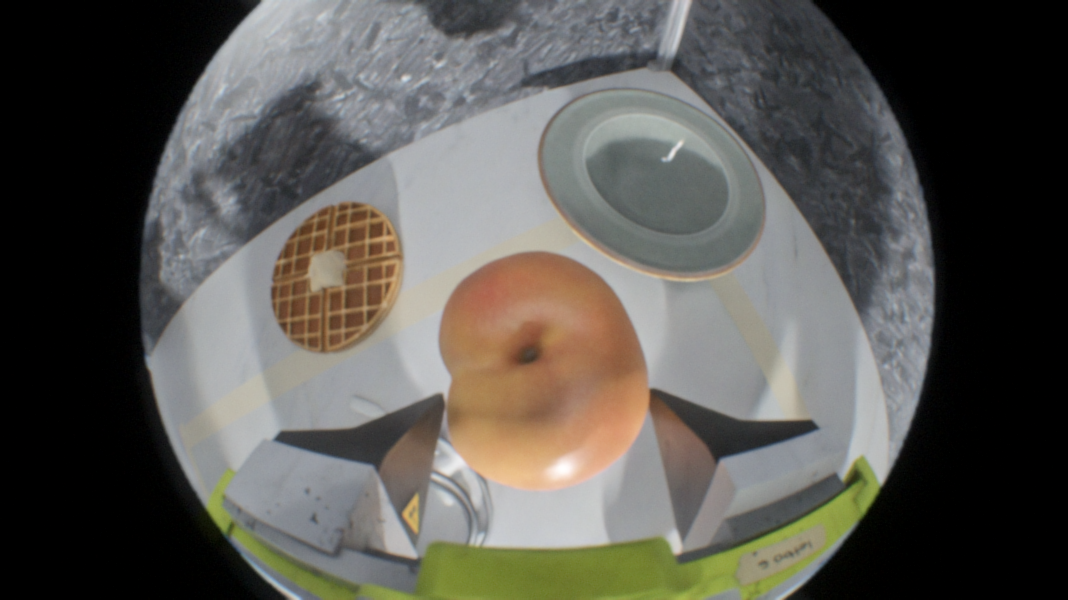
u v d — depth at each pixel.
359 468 0.066
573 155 0.354
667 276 0.304
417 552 0.260
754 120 0.398
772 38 0.275
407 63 0.313
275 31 0.173
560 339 0.114
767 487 0.056
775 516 0.053
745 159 0.360
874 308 0.310
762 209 0.334
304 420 0.301
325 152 0.351
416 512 0.085
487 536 0.266
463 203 0.390
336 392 0.314
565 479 0.104
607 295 0.123
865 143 0.231
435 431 0.115
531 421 0.102
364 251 0.355
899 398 0.255
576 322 0.114
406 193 0.395
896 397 0.264
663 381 0.325
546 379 0.106
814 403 0.310
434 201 0.391
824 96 0.258
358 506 0.056
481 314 0.116
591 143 0.369
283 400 0.307
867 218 0.281
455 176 0.403
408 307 0.347
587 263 0.366
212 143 0.218
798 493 0.057
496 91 0.417
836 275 0.369
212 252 0.331
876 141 0.208
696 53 0.417
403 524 0.075
